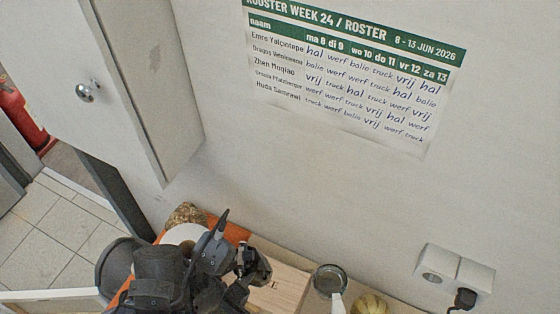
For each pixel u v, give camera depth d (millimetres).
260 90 688
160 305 493
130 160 782
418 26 465
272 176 881
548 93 443
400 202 731
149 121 695
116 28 551
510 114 489
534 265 676
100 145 804
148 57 633
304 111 674
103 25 529
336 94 610
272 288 961
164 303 493
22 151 2055
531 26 399
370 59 533
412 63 506
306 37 557
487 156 556
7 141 1952
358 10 488
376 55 524
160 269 498
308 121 689
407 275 920
